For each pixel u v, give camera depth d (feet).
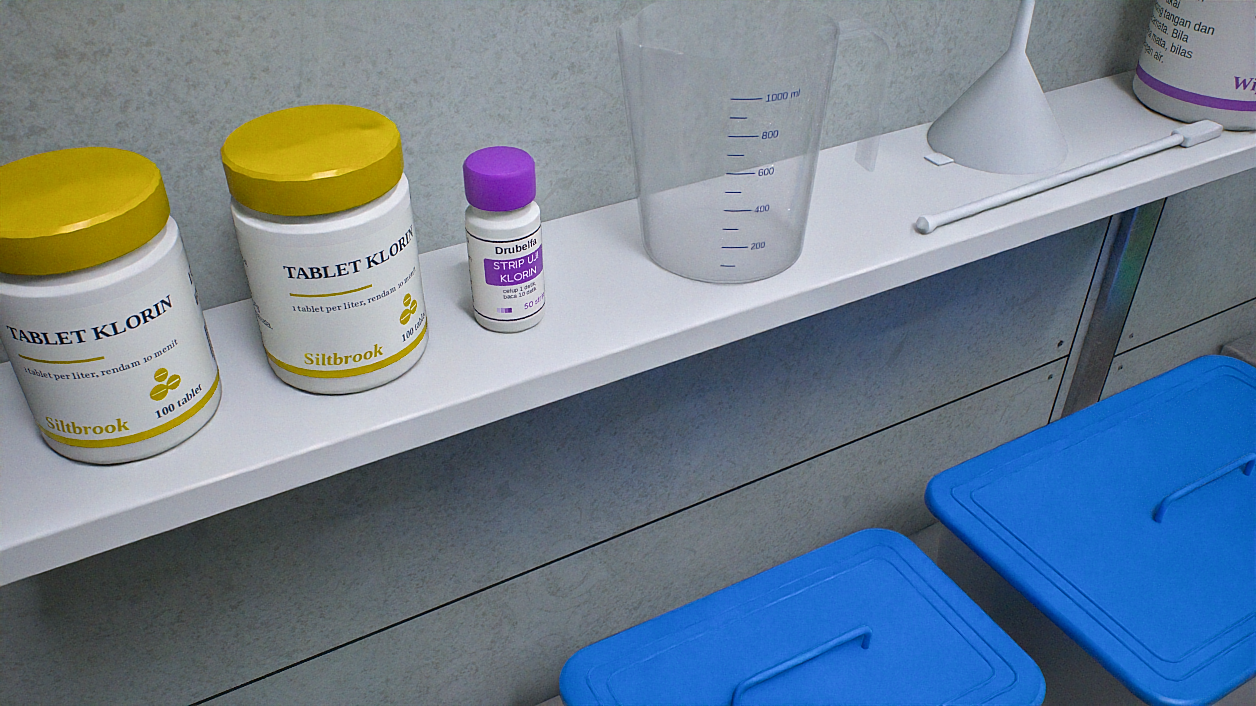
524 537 2.767
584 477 2.760
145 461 1.642
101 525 1.553
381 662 2.747
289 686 2.627
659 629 2.762
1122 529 2.921
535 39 2.039
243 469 1.629
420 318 1.810
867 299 2.952
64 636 2.221
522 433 2.568
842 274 2.093
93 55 1.675
